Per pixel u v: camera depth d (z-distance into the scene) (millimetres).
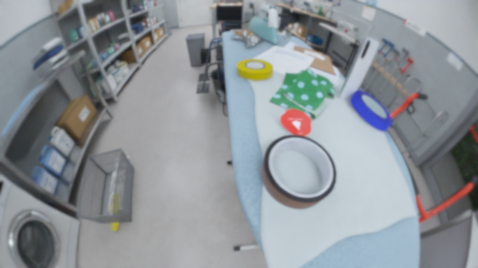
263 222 167
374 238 150
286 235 160
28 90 504
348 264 136
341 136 248
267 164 180
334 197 186
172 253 852
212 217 1004
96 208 947
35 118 667
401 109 510
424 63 825
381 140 251
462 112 452
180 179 1145
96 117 1254
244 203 187
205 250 881
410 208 166
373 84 1889
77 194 982
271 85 321
